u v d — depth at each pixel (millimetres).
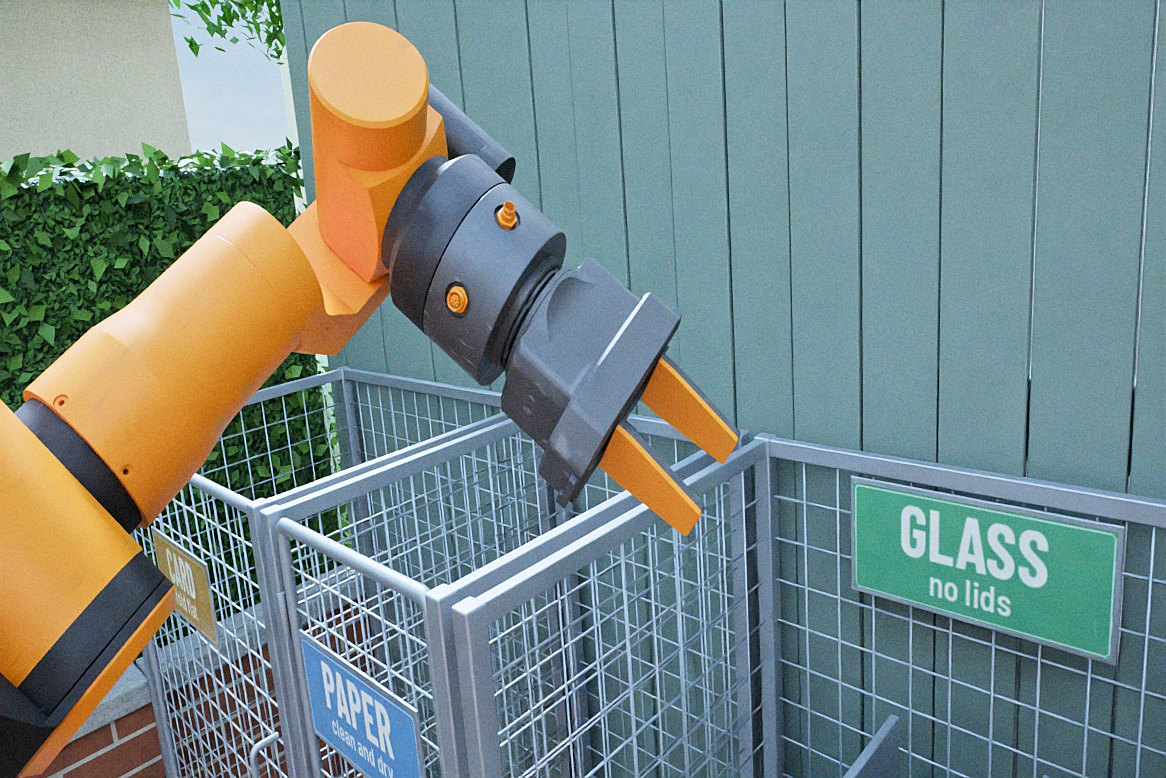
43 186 1629
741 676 1195
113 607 304
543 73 1323
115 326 361
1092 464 846
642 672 1412
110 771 1675
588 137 1272
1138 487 817
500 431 1305
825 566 1102
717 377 1175
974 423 922
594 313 444
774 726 1167
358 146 418
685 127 1135
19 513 293
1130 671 853
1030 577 869
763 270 1091
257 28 6695
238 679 1862
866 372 1011
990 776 955
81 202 1690
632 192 1232
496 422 1356
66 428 337
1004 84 837
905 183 933
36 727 276
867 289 990
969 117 867
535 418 434
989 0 833
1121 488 831
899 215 945
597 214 1288
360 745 941
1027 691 939
